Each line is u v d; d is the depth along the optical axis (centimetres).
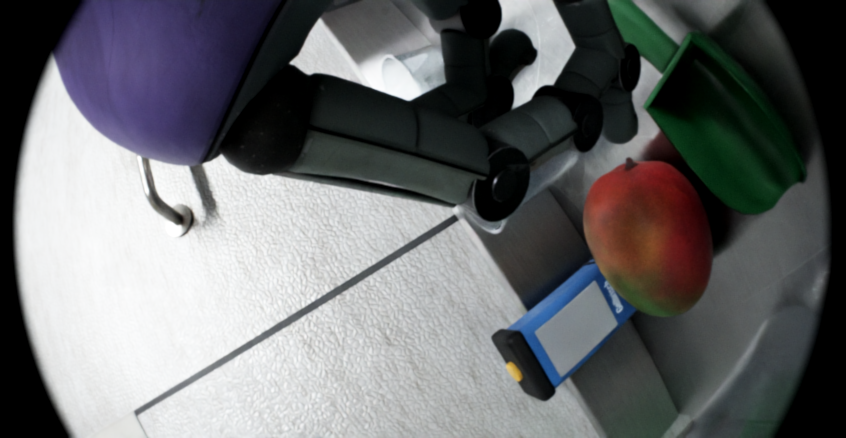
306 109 5.3
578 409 35.8
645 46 16.2
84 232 34.4
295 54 5.1
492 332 37.5
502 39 11.8
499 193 8.1
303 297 36.5
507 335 27.4
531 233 37.7
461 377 35.9
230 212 38.0
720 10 12.6
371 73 41.2
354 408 33.8
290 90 5.0
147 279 34.4
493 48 11.9
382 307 37.1
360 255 38.4
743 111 14.7
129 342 31.9
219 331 34.2
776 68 11.1
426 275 38.5
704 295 24.6
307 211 39.1
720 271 22.0
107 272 33.7
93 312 31.8
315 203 39.4
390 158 6.6
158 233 36.1
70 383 28.0
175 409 30.7
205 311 34.6
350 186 7.1
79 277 32.6
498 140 8.3
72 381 28.2
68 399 27.1
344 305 36.7
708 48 12.1
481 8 10.0
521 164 8.2
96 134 38.5
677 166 22.4
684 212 18.7
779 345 17.1
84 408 27.5
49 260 32.0
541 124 8.5
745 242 18.7
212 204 38.0
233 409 32.0
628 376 34.3
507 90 12.0
